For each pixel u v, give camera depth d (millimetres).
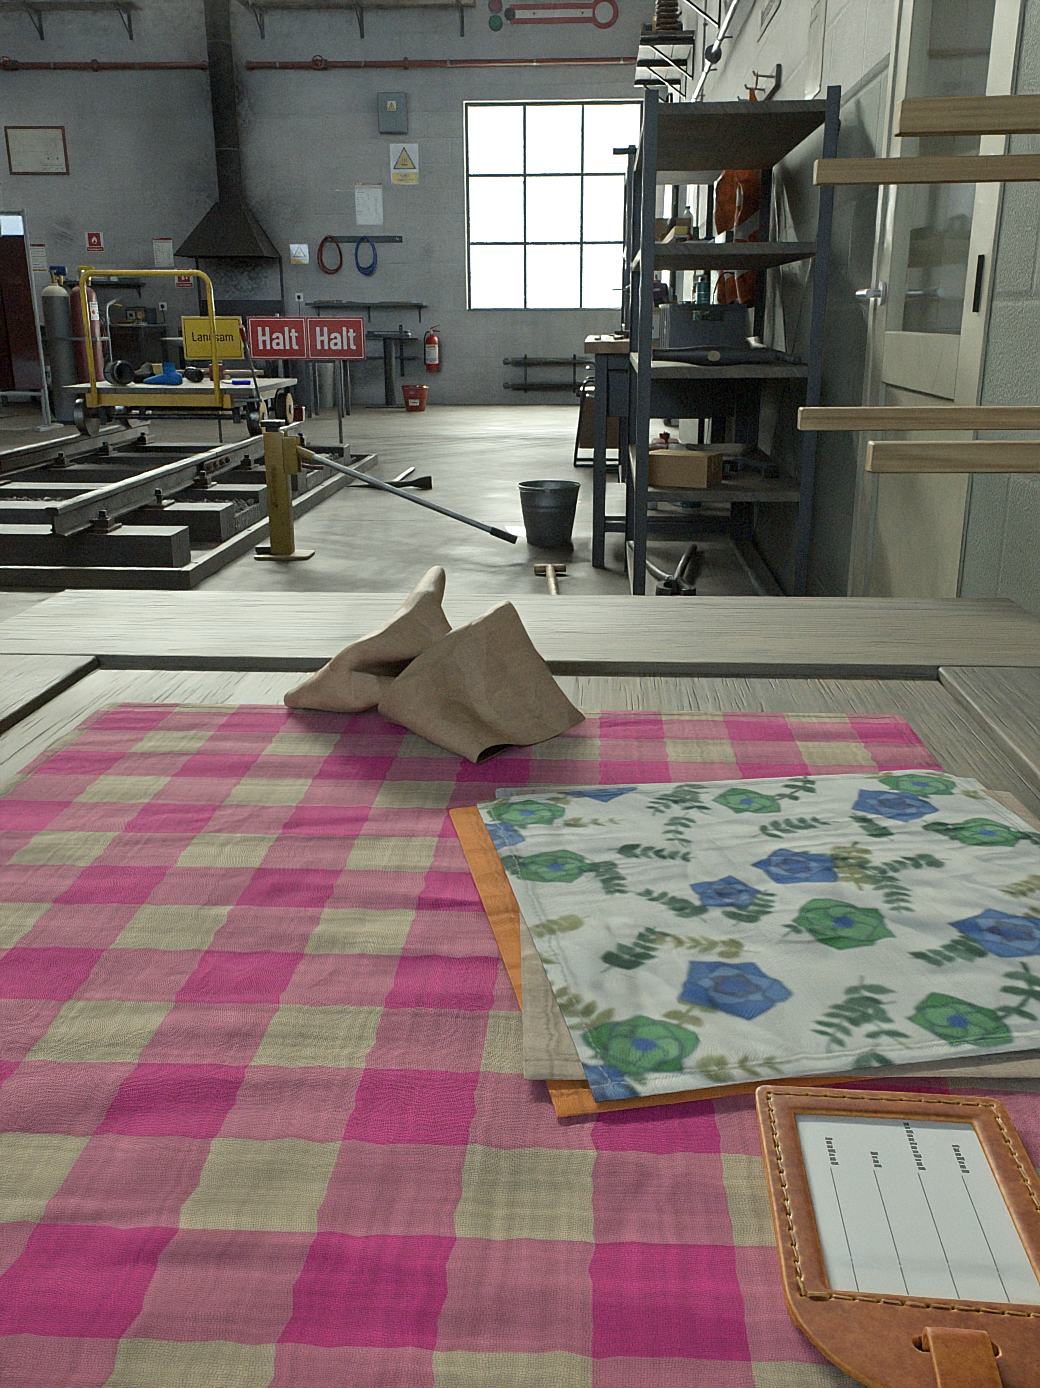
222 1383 256
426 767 598
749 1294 277
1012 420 1425
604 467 4987
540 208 13790
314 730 652
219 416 7514
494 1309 274
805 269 3952
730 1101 344
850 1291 274
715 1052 360
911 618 865
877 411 1430
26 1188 313
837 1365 256
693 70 9347
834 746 625
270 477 5147
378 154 13604
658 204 13579
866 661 759
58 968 416
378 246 13876
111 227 13992
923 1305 269
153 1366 260
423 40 13259
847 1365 254
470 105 13516
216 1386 255
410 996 397
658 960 410
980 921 437
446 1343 265
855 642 803
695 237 8081
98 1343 266
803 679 744
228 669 770
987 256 2062
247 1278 283
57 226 14025
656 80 10905
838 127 3277
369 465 8308
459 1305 275
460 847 507
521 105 13486
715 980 398
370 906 457
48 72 13576
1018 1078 355
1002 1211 299
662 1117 338
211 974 411
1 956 425
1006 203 1990
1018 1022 375
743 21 5938
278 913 452
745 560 4451
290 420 8154
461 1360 261
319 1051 368
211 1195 309
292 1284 281
